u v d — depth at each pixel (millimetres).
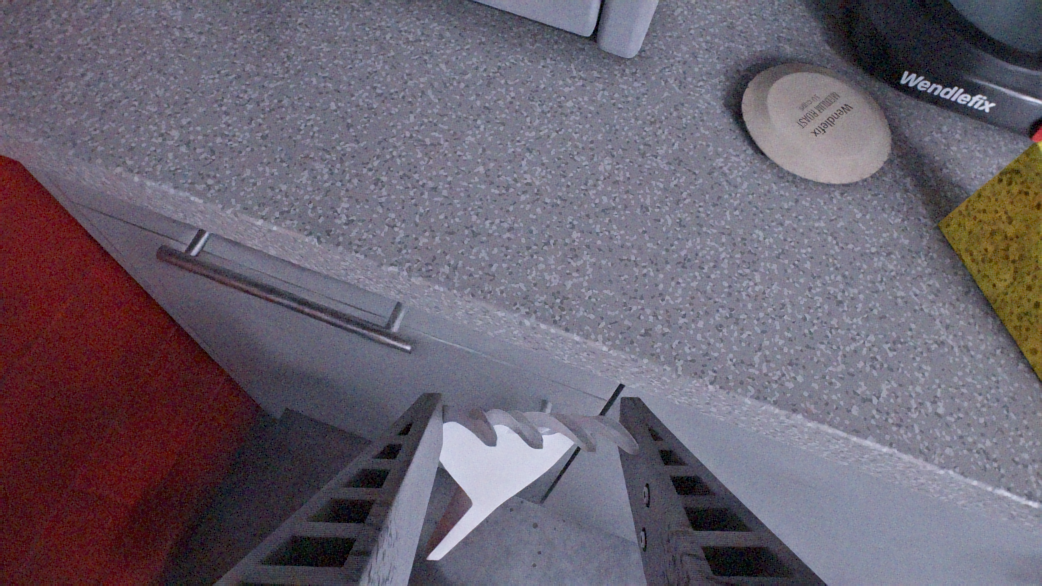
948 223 393
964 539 518
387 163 386
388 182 380
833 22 475
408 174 384
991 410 349
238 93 399
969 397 352
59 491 742
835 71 453
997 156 432
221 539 1115
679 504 89
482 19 445
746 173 406
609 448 637
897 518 529
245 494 1151
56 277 631
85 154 371
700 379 343
